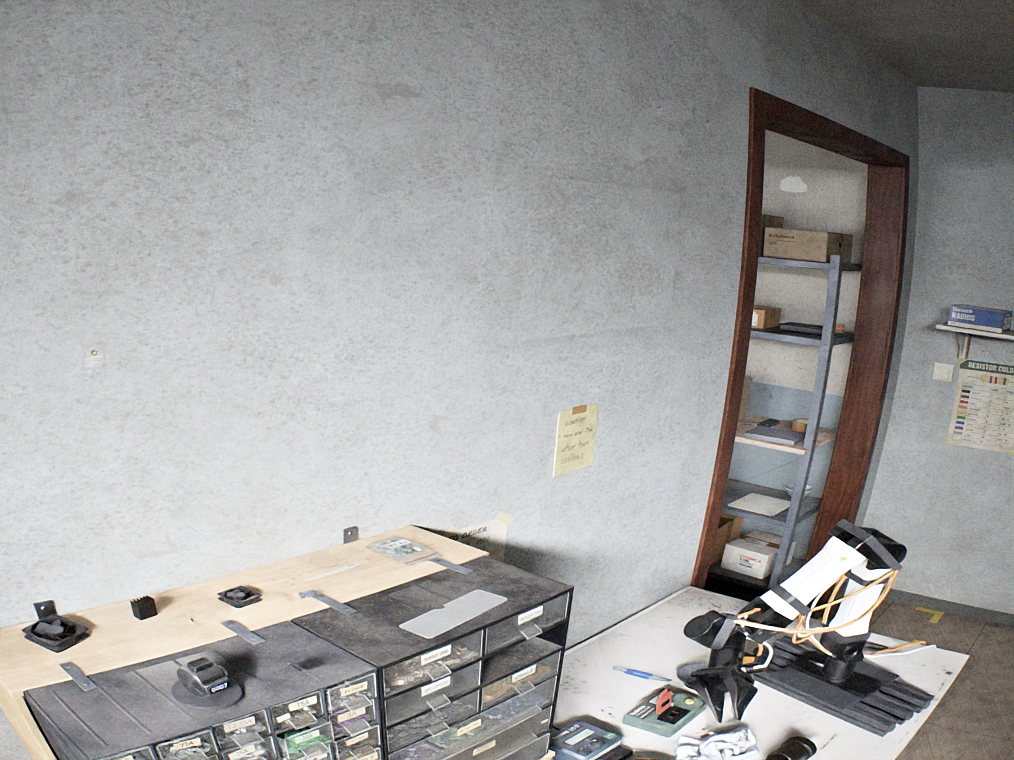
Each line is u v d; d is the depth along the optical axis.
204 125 0.851
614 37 1.328
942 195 2.769
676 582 1.977
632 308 1.539
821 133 2.021
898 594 3.103
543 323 1.363
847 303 3.121
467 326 1.238
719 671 1.215
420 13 1.019
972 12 1.597
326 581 1.019
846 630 1.344
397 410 1.175
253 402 0.997
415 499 1.241
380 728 0.830
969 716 2.112
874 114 2.355
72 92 0.721
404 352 1.160
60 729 0.596
